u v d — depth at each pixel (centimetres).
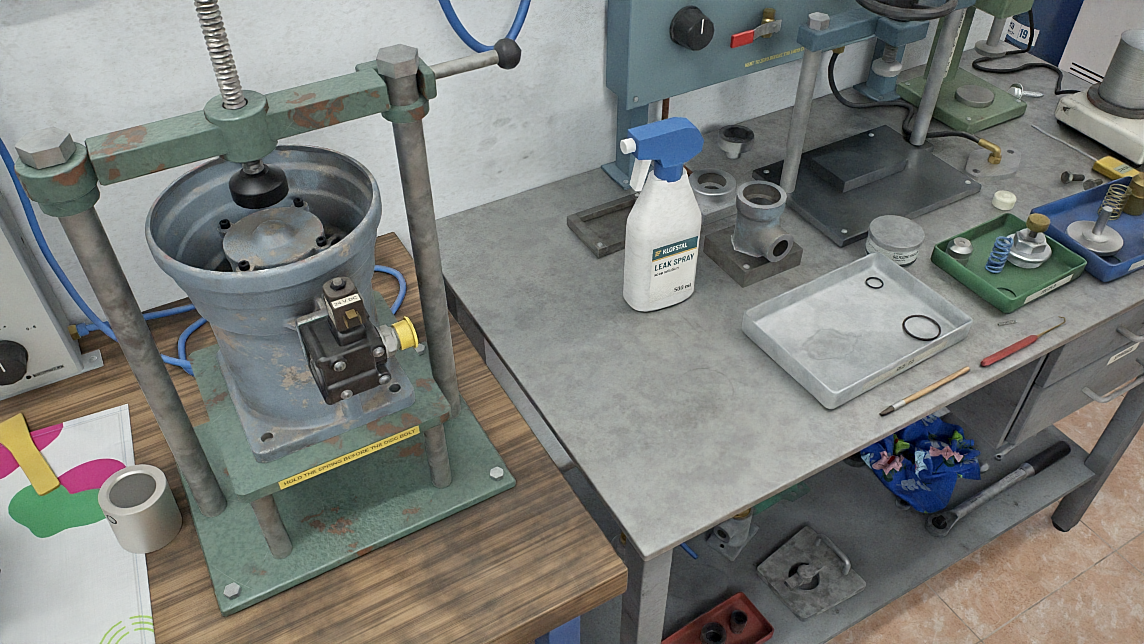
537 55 119.6
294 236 73.7
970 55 164.1
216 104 65.5
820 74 150.2
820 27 111.8
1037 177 134.5
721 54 125.8
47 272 103.4
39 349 99.7
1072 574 181.6
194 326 109.3
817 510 169.2
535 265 119.0
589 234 121.4
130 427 98.2
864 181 129.9
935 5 119.4
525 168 130.2
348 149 113.7
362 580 84.4
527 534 88.1
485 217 127.0
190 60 97.3
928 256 120.5
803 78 117.1
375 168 117.4
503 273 117.8
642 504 90.8
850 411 100.0
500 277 117.2
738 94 143.2
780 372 104.5
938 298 110.3
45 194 60.6
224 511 88.7
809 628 151.5
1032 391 130.2
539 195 131.0
